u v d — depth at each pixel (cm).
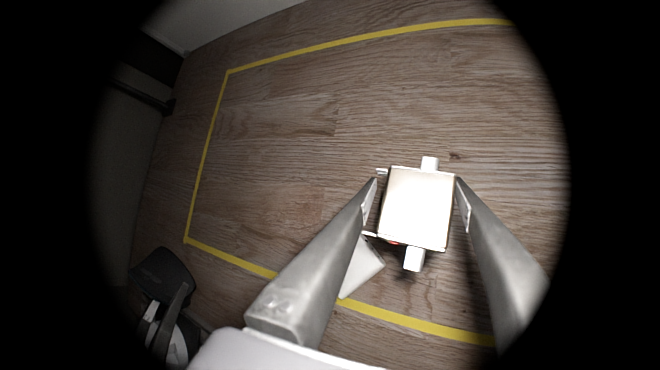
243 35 57.9
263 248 39.0
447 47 31.1
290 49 47.0
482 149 26.5
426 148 29.8
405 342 25.9
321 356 5.3
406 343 25.8
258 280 38.1
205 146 53.9
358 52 38.4
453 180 13.4
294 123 41.7
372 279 29.5
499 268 6.4
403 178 14.5
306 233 35.6
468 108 28.2
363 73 37.0
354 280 28.2
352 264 28.7
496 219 8.9
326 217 34.6
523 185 23.6
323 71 41.2
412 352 25.2
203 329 39.9
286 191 39.2
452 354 23.1
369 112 35.0
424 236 12.9
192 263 47.4
